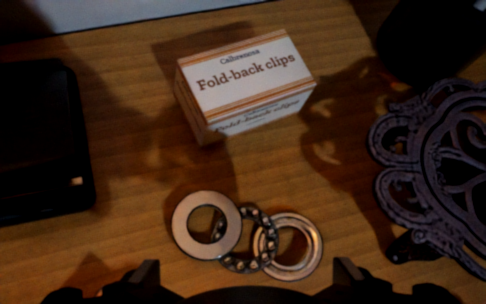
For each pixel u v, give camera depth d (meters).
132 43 0.351
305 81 0.315
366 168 0.350
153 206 0.304
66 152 0.233
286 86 0.310
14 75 0.278
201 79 0.298
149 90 0.338
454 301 0.154
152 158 0.318
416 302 0.162
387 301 0.166
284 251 0.311
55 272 0.276
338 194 0.336
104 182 0.304
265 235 0.302
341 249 0.320
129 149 0.317
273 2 0.397
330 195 0.334
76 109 0.303
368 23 0.409
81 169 0.288
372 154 0.283
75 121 0.300
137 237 0.294
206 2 0.381
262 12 0.389
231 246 0.291
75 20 0.346
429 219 0.272
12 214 0.269
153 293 0.151
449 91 0.316
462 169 0.345
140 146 0.319
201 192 0.301
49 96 0.256
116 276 0.282
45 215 0.278
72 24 0.349
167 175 0.315
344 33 0.399
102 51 0.343
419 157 0.287
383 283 0.173
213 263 0.298
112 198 0.301
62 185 0.279
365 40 0.401
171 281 0.288
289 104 0.327
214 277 0.294
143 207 0.303
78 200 0.280
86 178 0.287
